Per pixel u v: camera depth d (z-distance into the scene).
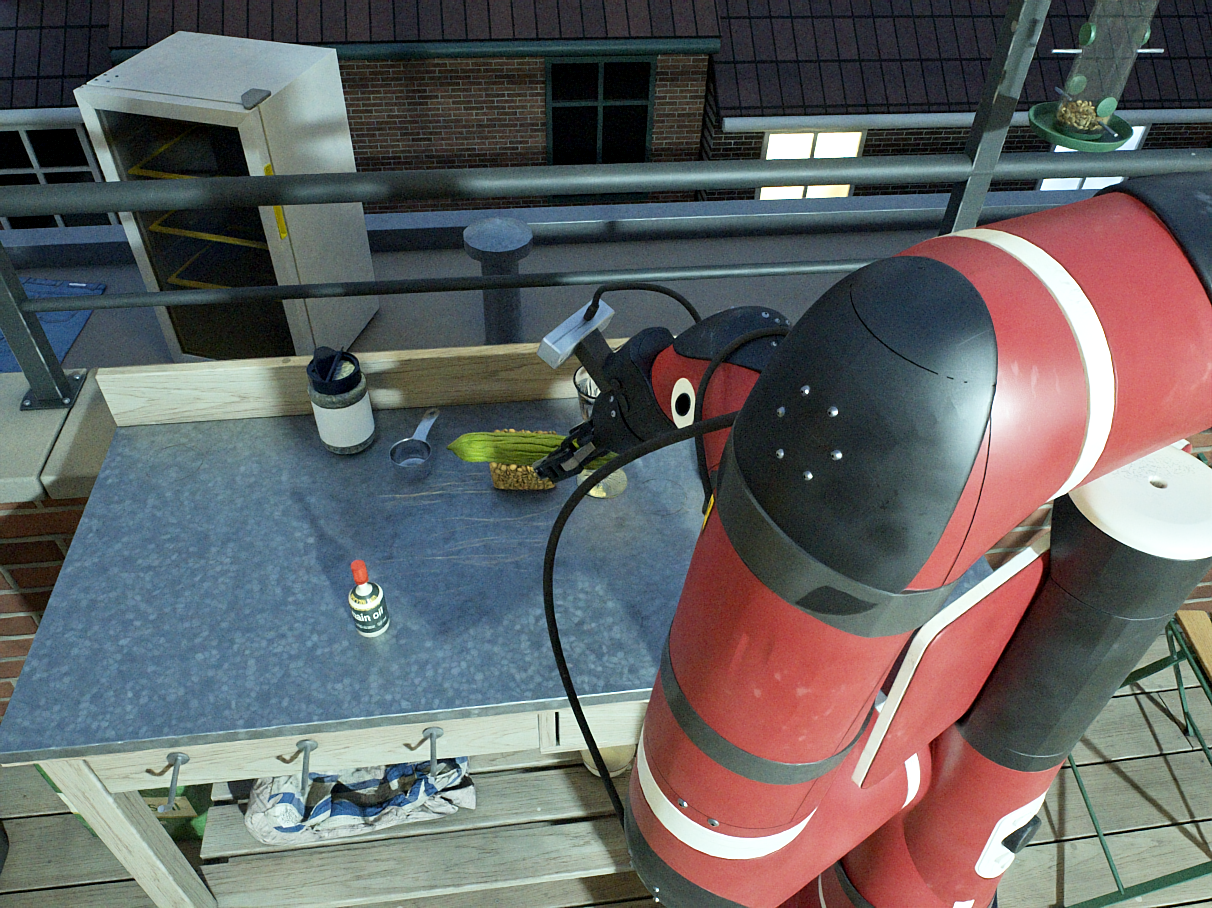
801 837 0.534
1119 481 0.441
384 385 1.269
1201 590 2.026
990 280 0.280
